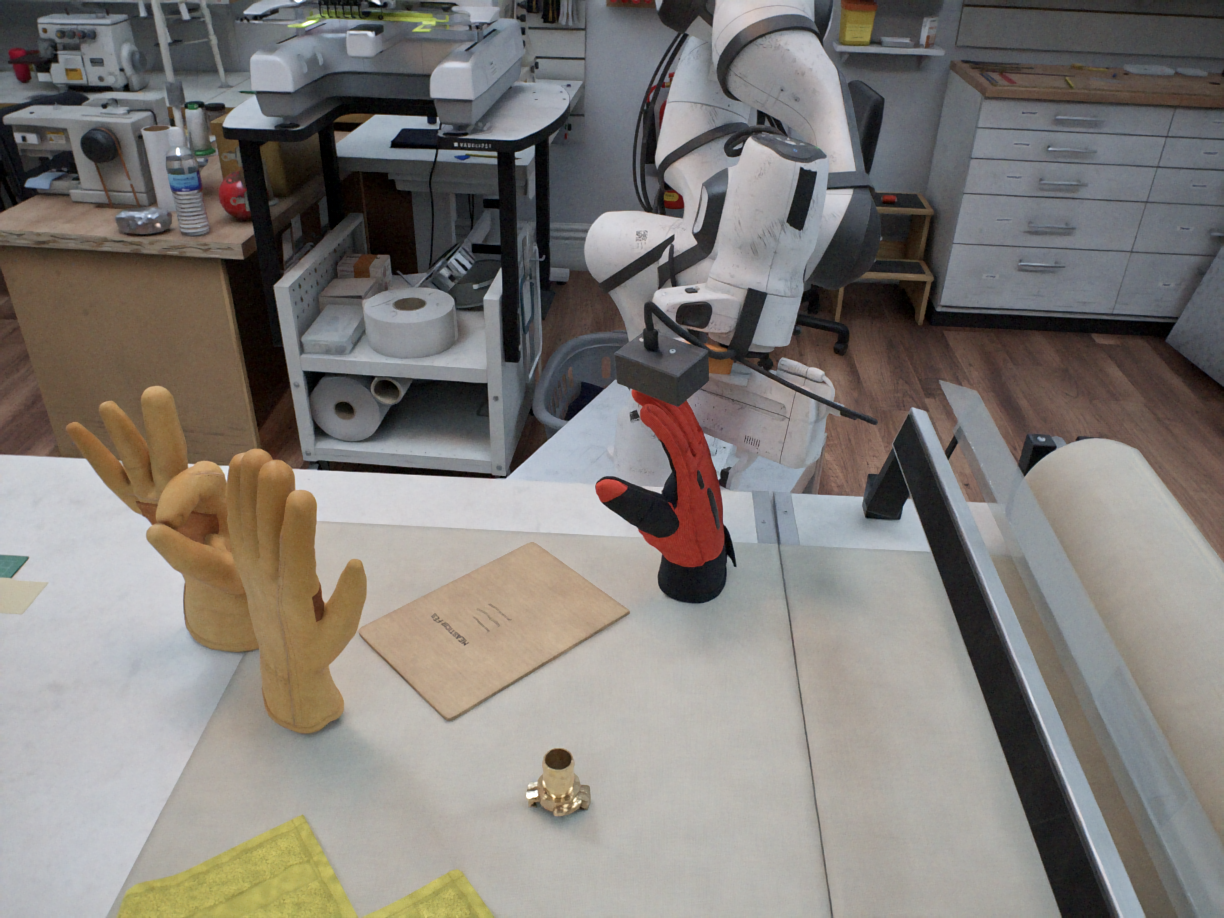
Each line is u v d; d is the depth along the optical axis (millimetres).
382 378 2514
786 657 897
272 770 774
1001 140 3347
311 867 697
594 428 1601
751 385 904
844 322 3797
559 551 1023
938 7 3584
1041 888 699
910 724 831
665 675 874
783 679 873
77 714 819
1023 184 3423
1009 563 1022
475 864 707
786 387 884
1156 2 3515
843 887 698
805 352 3563
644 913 678
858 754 802
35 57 3461
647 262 1282
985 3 3552
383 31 2126
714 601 961
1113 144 3332
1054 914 682
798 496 1122
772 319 875
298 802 749
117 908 669
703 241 934
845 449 2994
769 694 857
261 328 2905
